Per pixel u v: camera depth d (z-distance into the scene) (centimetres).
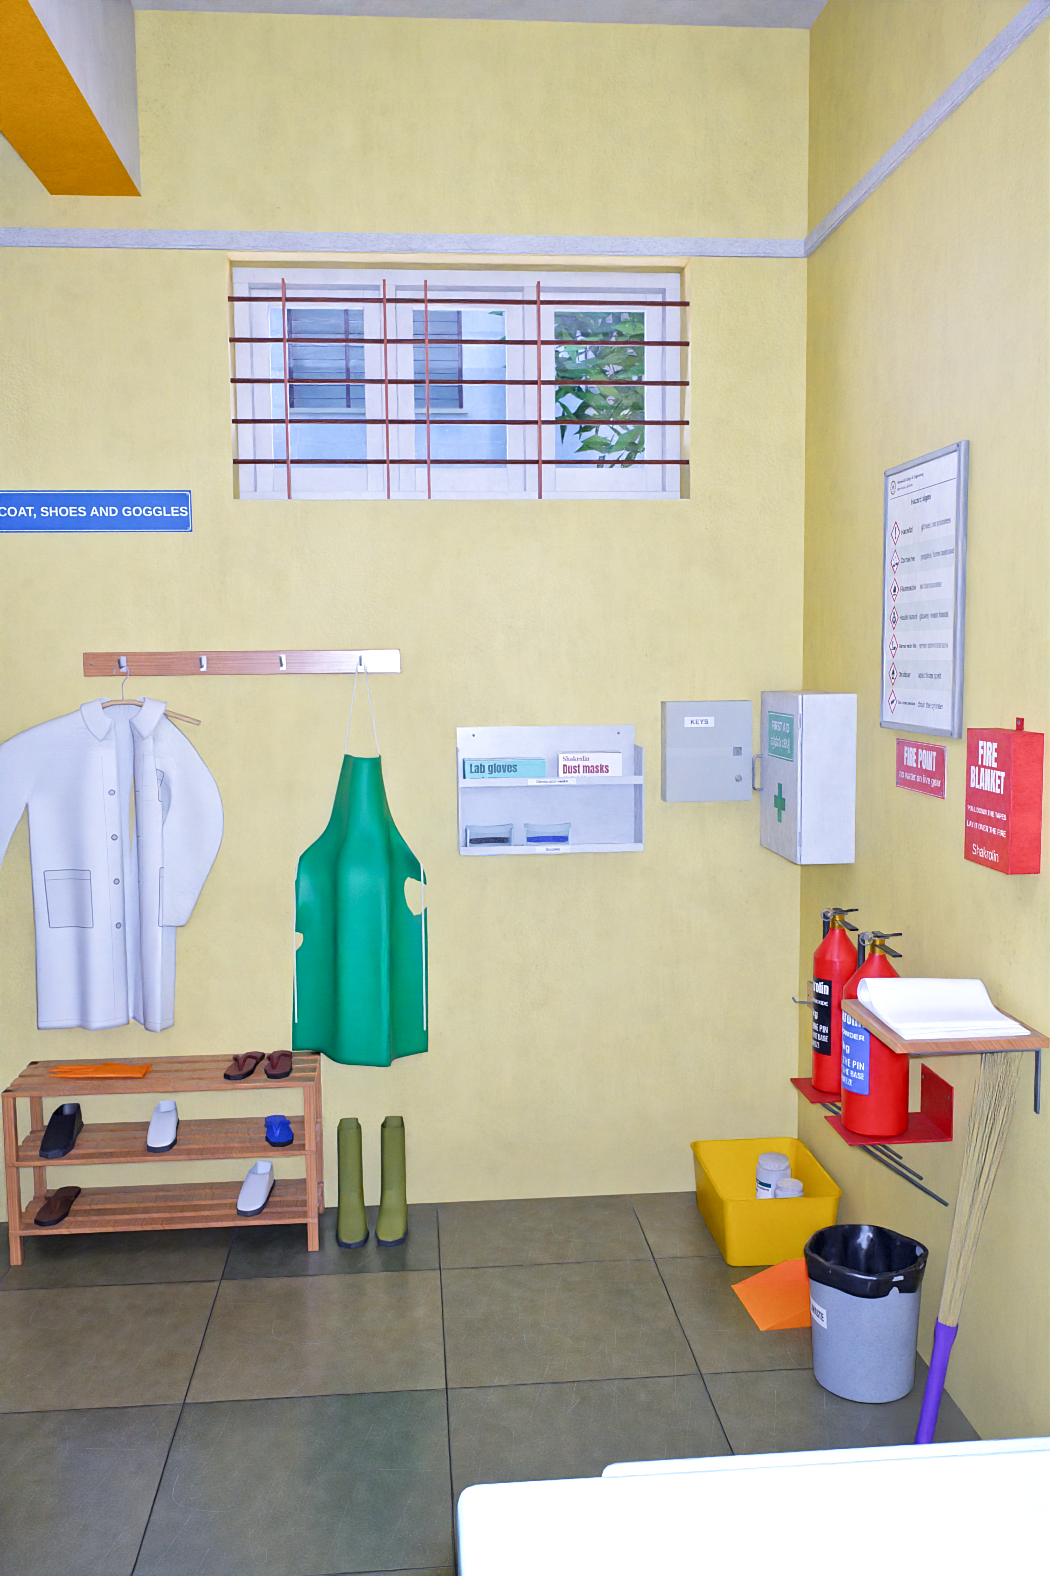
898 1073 295.1
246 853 393.6
